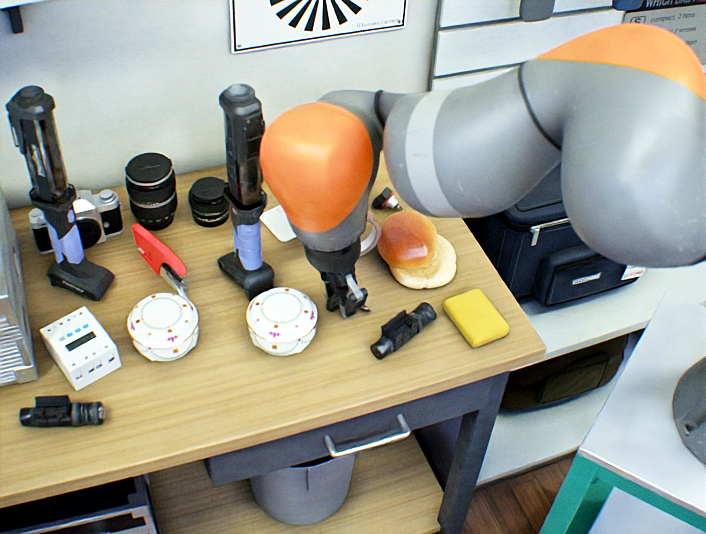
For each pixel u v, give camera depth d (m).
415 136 0.844
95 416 1.036
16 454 1.008
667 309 1.380
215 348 1.169
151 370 1.130
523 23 1.488
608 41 0.755
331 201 0.968
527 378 1.821
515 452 1.861
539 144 0.812
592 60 0.752
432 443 1.930
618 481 1.167
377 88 1.492
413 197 0.866
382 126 1.013
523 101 0.793
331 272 1.121
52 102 1.015
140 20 1.226
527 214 1.418
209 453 1.064
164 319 1.127
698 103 0.716
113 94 1.290
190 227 1.344
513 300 1.279
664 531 1.576
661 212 0.696
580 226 0.740
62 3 1.156
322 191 0.949
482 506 1.871
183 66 1.308
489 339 1.202
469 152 0.813
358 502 1.667
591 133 0.721
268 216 1.372
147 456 1.030
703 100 0.723
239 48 1.320
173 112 1.357
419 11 1.416
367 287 1.278
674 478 1.136
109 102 1.296
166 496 1.636
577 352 1.843
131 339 1.167
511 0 1.443
